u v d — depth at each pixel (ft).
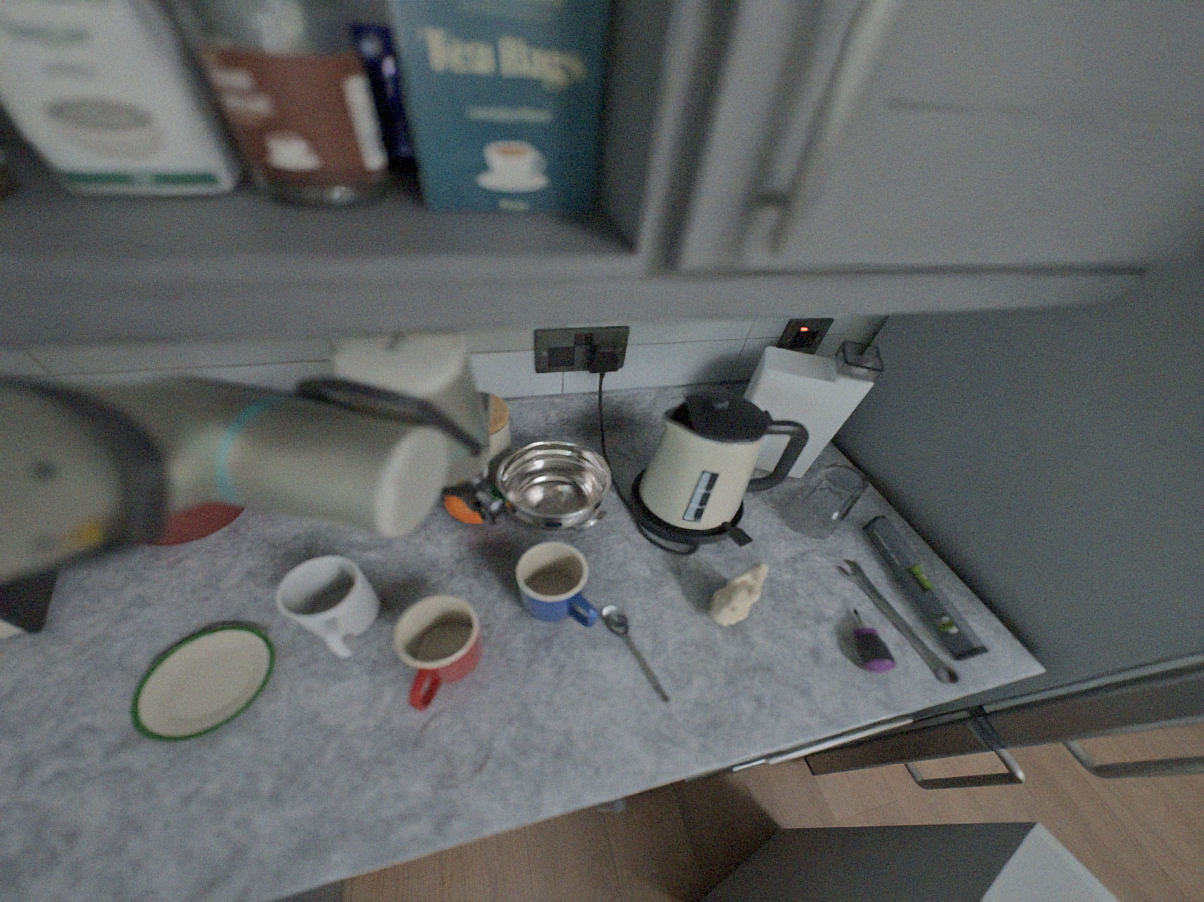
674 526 2.155
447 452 1.350
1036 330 1.845
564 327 2.190
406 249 0.902
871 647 1.798
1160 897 3.543
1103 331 1.649
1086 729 1.874
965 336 2.115
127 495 0.733
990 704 2.292
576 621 1.873
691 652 1.818
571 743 1.552
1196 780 4.174
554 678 1.702
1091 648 1.819
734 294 1.107
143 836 1.294
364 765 1.458
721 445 1.768
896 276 1.191
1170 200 1.118
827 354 2.785
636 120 0.889
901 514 2.592
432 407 1.096
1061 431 1.813
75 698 1.526
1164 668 1.648
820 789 3.876
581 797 1.445
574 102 0.991
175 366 1.892
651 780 1.494
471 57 0.885
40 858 1.245
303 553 1.996
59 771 1.384
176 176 0.976
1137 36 0.817
